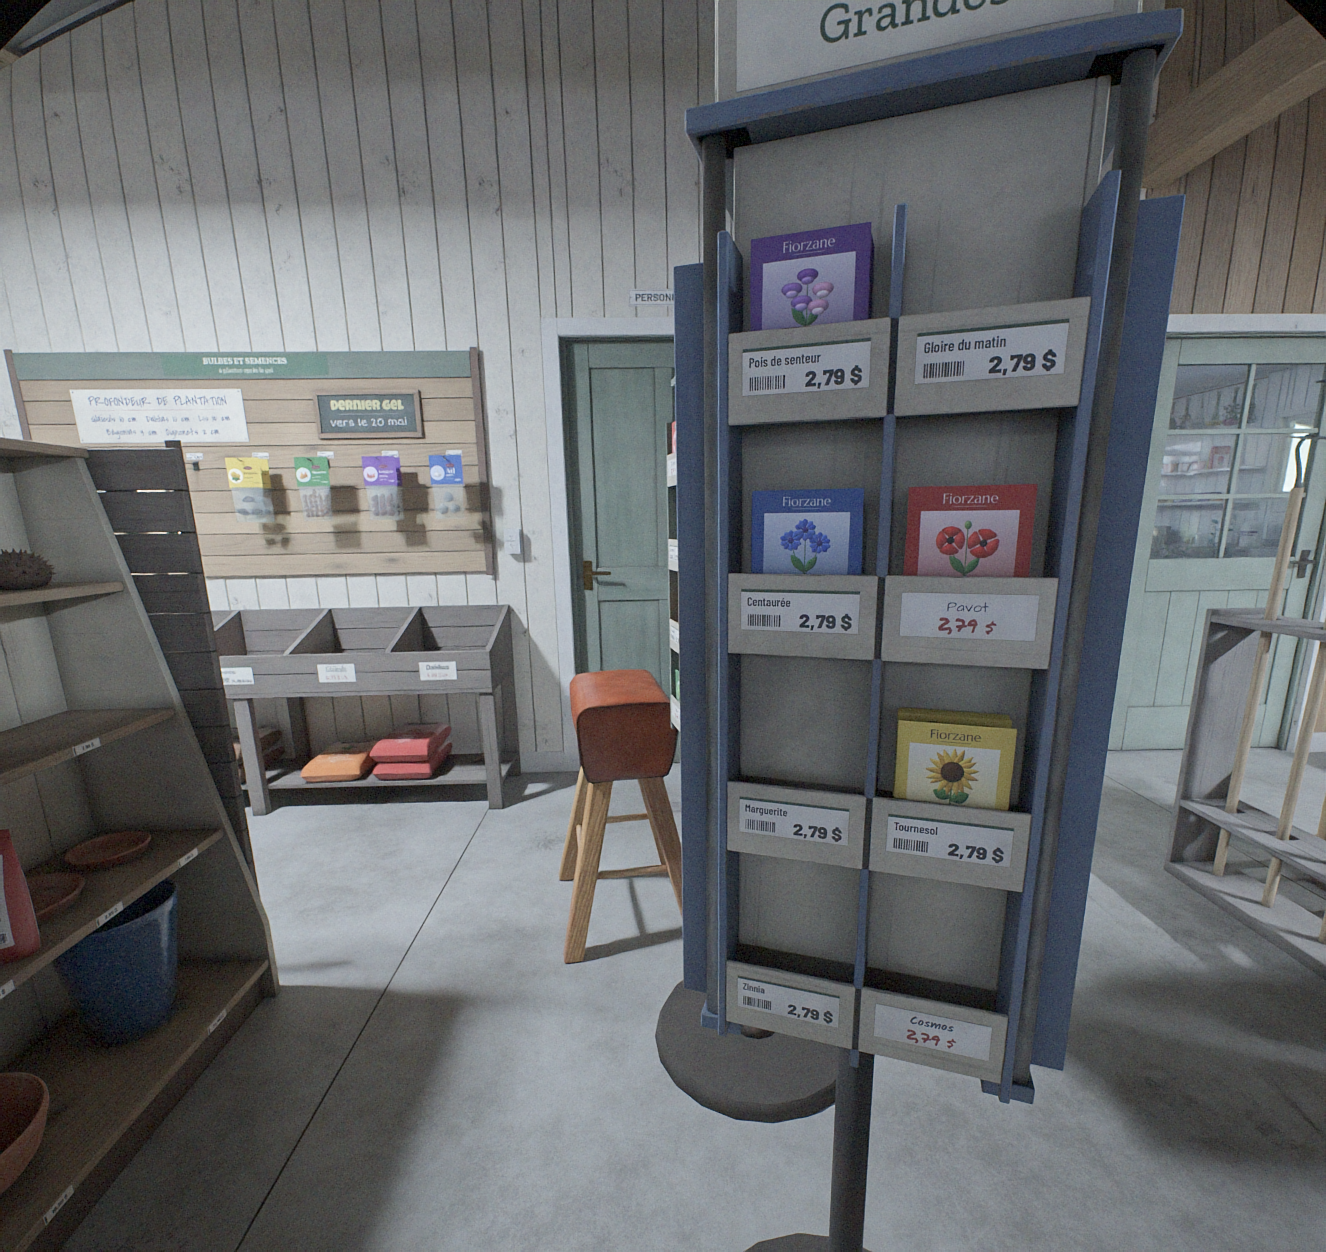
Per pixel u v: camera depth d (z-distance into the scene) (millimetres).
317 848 2547
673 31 2614
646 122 2680
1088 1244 1128
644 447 3030
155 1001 1469
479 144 2679
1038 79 418
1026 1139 1318
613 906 2135
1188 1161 1269
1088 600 469
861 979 549
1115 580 471
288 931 2030
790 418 470
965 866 501
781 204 486
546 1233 1159
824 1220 1172
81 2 2461
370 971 1842
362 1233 1166
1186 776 2204
